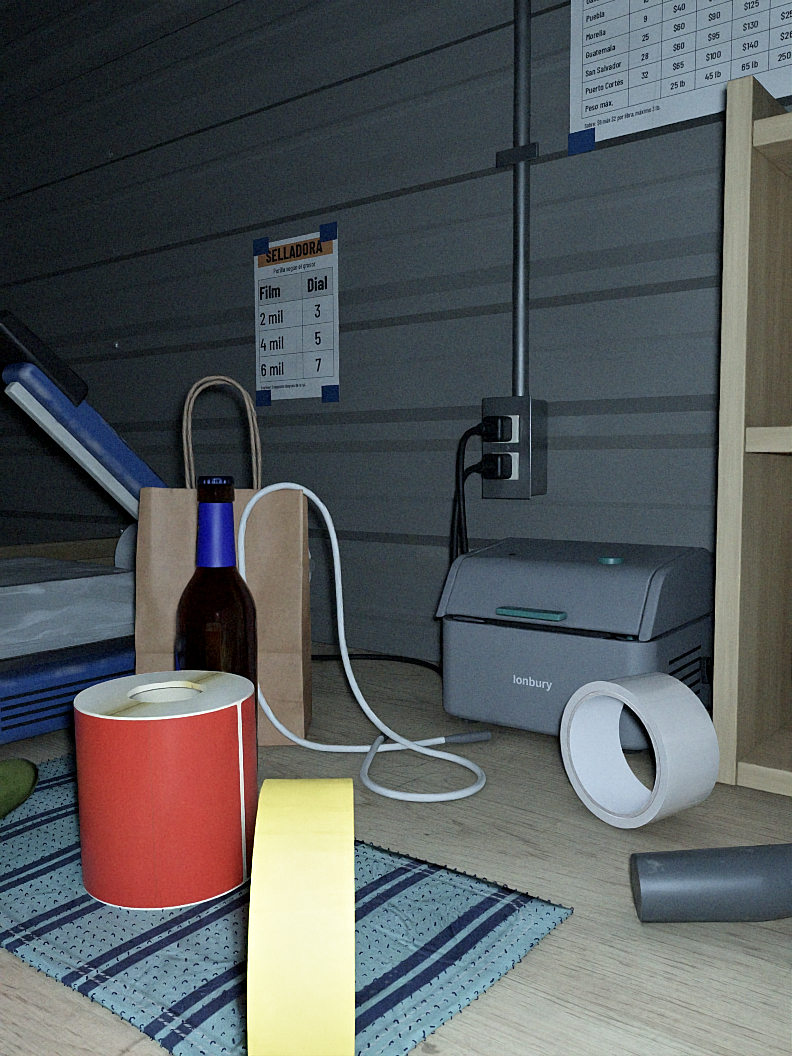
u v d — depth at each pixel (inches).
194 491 30.02
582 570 30.10
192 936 17.82
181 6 52.15
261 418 49.84
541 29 37.73
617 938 17.84
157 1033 14.82
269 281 48.30
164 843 18.74
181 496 29.97
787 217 27.53
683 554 30.88
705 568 31.77
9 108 64.32
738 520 25.46
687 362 34.84
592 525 37.73
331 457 46.53
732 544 25.61
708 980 16.39
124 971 16.62
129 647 33.72
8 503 66.59
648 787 25.97
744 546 25.70
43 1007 15.70
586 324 37.32
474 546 42.13
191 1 51.60
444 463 42.17
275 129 47.49
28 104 61.58
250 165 48.81
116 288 56.87
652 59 34.78
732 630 25.77
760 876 17.54
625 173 35.88
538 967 16.84
